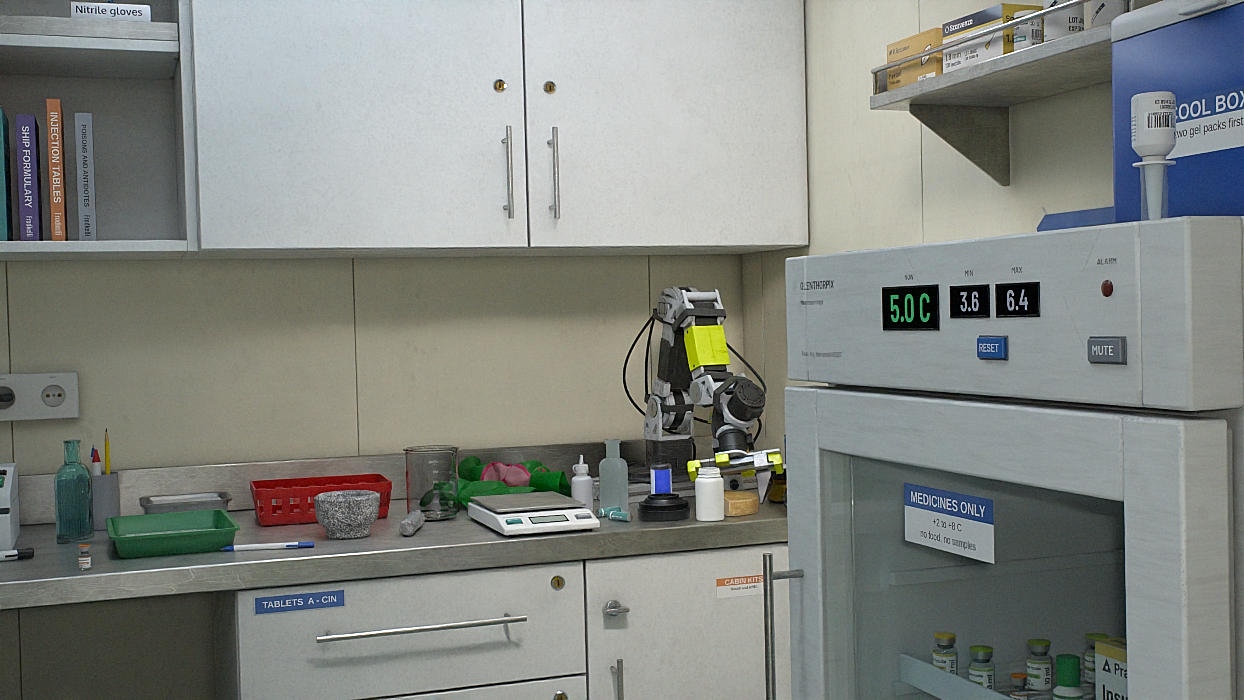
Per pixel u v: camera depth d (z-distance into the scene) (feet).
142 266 8.389
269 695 6.795
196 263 8.494
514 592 7.207
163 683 8.472
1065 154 6.396
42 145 8.163
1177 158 3.660
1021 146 6.702
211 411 8.539
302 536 7.464
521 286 9.194
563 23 8.167
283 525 7.891
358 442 8.857
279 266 8.662
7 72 8.017
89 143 7.479
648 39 8.350
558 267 9.278
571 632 7.317
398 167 7.852
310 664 6.860
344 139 7.747
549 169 8.154
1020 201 6.723
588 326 9.357
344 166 7.749
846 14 8.238
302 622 6.843
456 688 7.158
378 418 8.888
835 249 8.455
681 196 8.440
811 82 8.674
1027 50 5.577
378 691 6.976
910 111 6.585
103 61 7.752
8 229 7.468
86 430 8.298
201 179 7.492
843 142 8.321
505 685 7.201
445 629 6.952
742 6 8.555
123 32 7.444
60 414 8.129
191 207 7.539
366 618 6.949
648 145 8.362
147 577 6.560
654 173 8.378
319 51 7.693
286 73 7.634
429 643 7.060
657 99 8.376
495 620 7.036
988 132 6.733
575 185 8.209
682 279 9.583
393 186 7.844
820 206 8.616
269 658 6.792
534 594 7.244
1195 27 3.580
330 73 7.715
